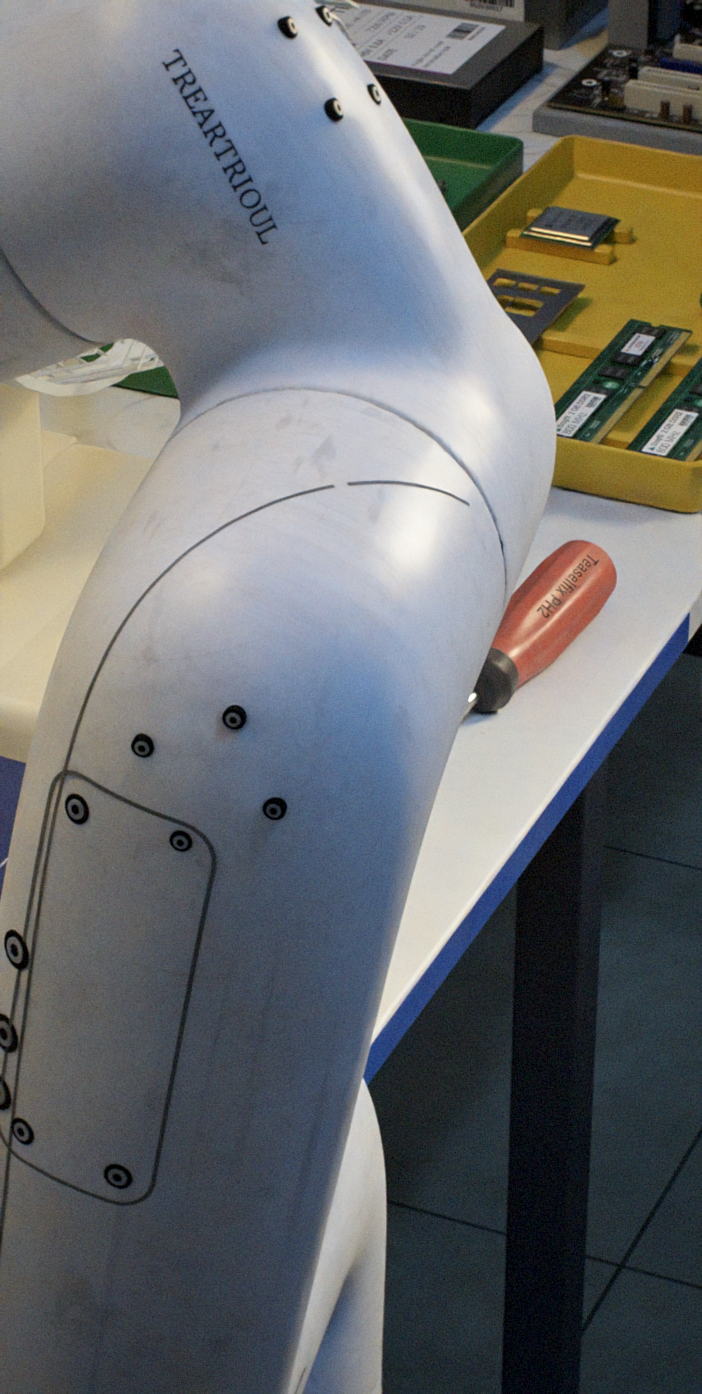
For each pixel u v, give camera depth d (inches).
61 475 56.87
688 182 69.59
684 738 112.75
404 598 27.63
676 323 64.85
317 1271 33.51
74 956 28.30
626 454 58.81
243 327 29.75
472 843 50.81
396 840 27.75
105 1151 29.06
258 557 27.23
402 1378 87.78
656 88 71.96
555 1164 64.36
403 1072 98.31
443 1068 98.45
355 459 28.38
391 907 28.10
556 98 72.71
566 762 52.60
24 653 52.22
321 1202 29.65
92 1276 29.78
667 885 105.87
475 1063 98.63
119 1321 29.98
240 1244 29.50
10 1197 29.82
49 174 29.13
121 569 27.74
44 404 62.49
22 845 28.40
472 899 49.70
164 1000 28.14
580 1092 63.89
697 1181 94.18
